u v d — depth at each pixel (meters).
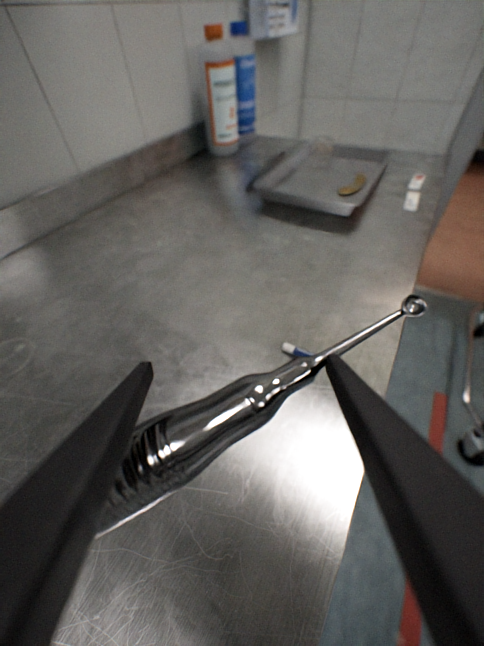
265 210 0.565
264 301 0.386
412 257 0.433
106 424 0.083
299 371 0.108
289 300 0.384
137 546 0.213
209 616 0.185
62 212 0.558
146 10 0.579
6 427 0.283
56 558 0.056
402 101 1.134
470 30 0.936
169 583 0.197
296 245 0.474
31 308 0.404
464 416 1.149
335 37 1.113
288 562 0.201
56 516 0.060
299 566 0.200
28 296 0.423
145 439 0.099
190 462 0.097
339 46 1.124
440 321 1.496
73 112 0.529
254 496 0.230
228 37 0.795
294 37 1.082
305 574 0.197
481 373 1.276
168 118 0.716
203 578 0.198
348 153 0.713
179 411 0.106
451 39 0.968
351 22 1.064
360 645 0.754
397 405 1.197
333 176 0.657
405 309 0.114
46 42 0.461
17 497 0.064
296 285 0.405
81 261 0.479
